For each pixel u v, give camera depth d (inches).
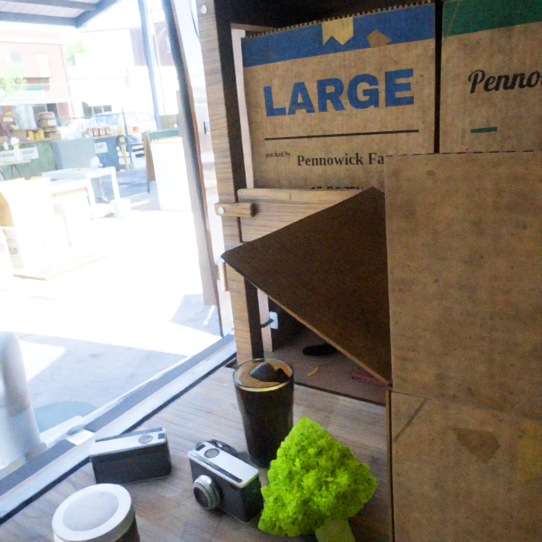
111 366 93.02
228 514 27.85
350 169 31.82
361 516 26.85
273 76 32.72
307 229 18.94
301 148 33.23
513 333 11.21
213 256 52.18
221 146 34.91
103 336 106.38
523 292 10.79
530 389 11.46
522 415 11.79
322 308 15.22
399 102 28.94
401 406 13.55
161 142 228.97
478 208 10.65
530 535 12.74
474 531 13.56
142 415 37.92
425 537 14.49
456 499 13.54
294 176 34.13
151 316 114.55
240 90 40.05
